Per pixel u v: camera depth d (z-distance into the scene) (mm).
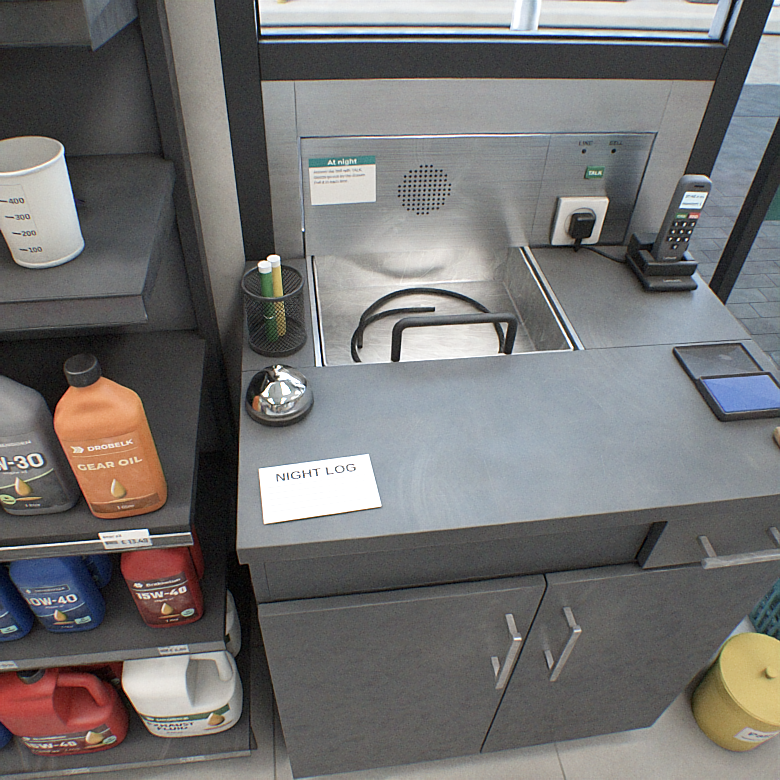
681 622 988
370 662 928
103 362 1042
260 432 797
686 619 983
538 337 1073
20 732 1131
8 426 717
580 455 788
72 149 880
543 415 835
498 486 749
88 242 724
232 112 908
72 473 825
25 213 635
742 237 1078
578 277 1068
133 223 756
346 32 899
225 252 1058
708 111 1001
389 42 875
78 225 697
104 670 1249
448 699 1065
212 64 862
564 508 730
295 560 759
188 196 919
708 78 966
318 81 898
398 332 874
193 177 965
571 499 739
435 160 1001
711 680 1375
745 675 1317
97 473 763
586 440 806
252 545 681
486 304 1176
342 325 1117
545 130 992
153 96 821
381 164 994
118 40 797
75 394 700
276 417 797
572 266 1092
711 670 1393
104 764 1212
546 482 756
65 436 718
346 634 859
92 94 836
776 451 803
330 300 1168
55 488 798
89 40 526
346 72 894
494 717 1159
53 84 820
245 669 1362
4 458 747
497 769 1364
